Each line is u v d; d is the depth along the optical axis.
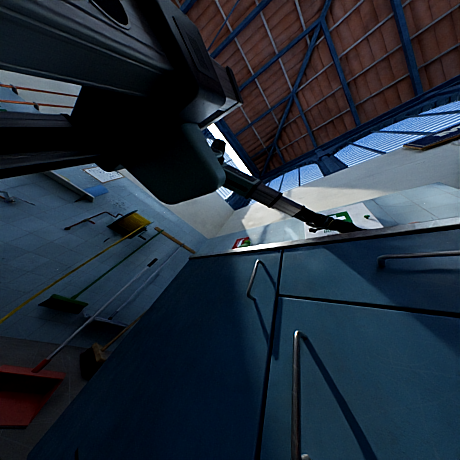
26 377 0.604
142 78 0.208
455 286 0.198
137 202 1.842
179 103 0.260
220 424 0.208
